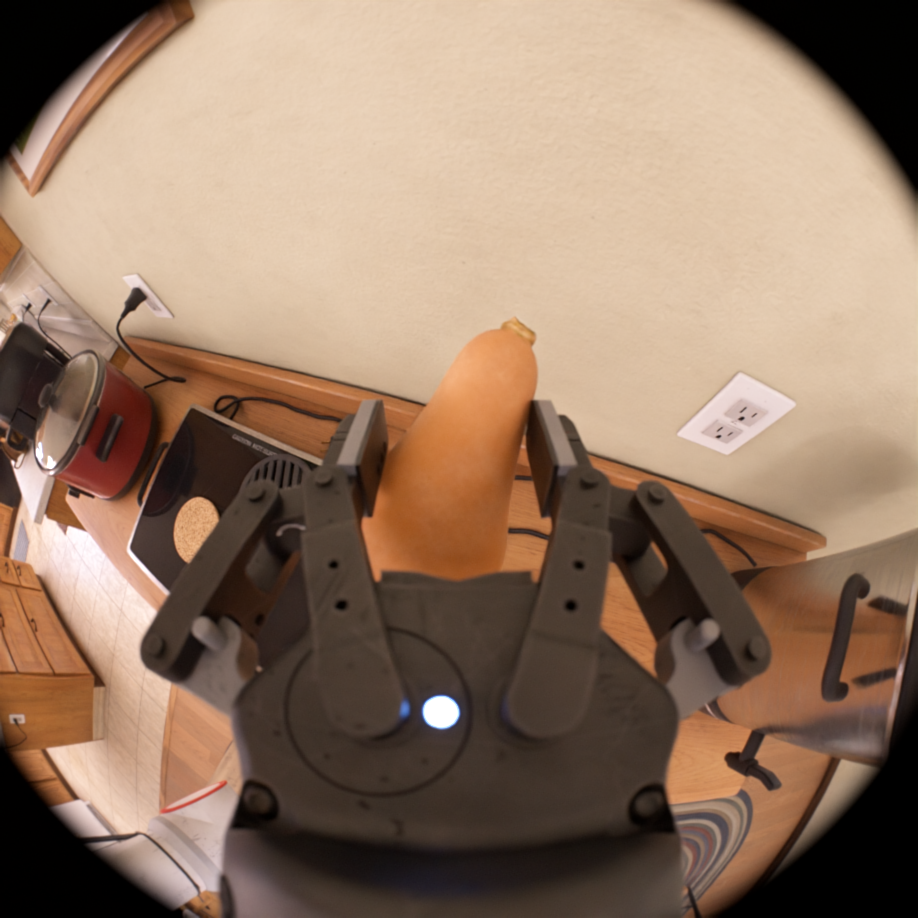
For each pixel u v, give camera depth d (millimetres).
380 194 181
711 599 56
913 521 157
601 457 413
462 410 115
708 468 333
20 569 1003
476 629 58
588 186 136
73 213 193
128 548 410
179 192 188
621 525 83
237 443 463
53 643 854
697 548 66
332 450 104
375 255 237
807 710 113
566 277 201
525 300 235
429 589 65
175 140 132
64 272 359
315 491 84
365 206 193
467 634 57
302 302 321
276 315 358
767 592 245
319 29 69
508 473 120
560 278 204
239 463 450
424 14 63
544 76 86
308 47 79
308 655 52
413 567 106
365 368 415
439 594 64
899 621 60
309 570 61
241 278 303
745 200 95
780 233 96
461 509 111
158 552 406
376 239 221
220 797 193
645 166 111
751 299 144
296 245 243
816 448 208
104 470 401
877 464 161
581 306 219
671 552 68
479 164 146
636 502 81
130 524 470
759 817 517
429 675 51
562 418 116
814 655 133
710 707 261
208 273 305
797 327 136
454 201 174
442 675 51
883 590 89
